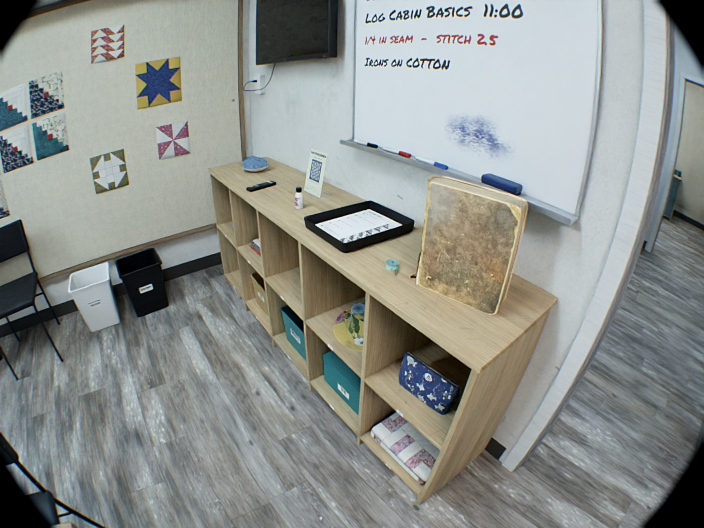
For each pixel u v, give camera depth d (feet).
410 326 3.885
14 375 4.345
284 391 5.321
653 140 1.811
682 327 6.039
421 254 3.027
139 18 5.007
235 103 7.182
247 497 3.638
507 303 2.914
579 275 2.741
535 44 2.354
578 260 2.719
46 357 5.172
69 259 6.081
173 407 4.799
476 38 2.801
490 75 2.851
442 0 2.900
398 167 4.332
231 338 6.349
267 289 5.623
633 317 6.645
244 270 6.663
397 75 3.789
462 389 3.582
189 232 7.759
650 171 1.912
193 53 6.092
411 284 3.180
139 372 5.339
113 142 5.868
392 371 3.857
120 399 4.736
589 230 2.560
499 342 2.483
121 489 3.323
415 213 4.326
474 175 3.399
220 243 7.457
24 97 4.139
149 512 3.140
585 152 2.356
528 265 3.198
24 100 4.166
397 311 2.890
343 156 5.191
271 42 5.427
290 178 5.931
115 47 4.996
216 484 3.745
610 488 3.207
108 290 6.000
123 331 6.228
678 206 13.619
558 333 3.052
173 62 5.923
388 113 4.114
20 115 4.230
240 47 6.617
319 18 4.202
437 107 3.497
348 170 5.191
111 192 6.250
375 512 3.542
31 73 4.030
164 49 5.674
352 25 4.136
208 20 5.913
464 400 2.539
